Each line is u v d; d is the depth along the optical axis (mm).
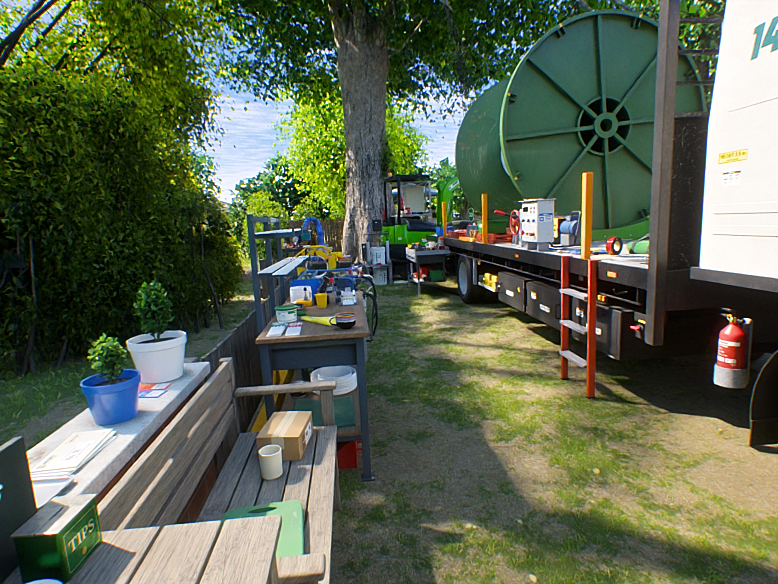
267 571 716
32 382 4193
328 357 2310
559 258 3666
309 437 1924
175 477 1335
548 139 5027
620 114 5139
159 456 1238
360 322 2453
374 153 13852
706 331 3082
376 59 13365
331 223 18737
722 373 2378
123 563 748
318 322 2471
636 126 5089
